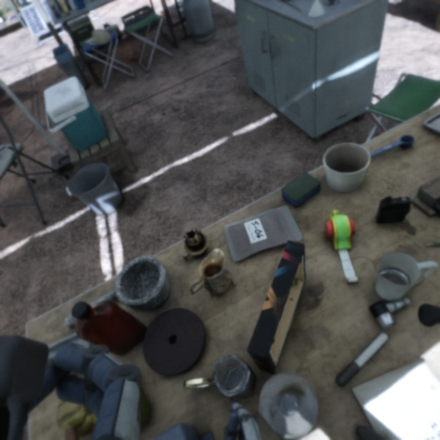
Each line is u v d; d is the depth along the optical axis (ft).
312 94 5.901
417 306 2.054
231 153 7.439
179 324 2.289
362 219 2.542
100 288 2.745
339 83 5.978
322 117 6.419
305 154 6.843
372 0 5.019
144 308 2.291
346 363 1.955
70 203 7.756
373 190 2.686
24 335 5.756
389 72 7.898
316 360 2.006
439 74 7.399
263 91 7.861
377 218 2.433
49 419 2.175
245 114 8.250
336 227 2.329
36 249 7.058
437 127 2.936
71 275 6.353
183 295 2.513
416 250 2.281
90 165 7.045
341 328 2.085
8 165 6.743
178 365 2.114
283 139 7.305
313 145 6.953
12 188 8.784
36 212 7.868
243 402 1.960
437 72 7.460
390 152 2.894
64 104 6.272
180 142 8.181
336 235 2.339
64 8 9.643
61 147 9.488
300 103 6.477
